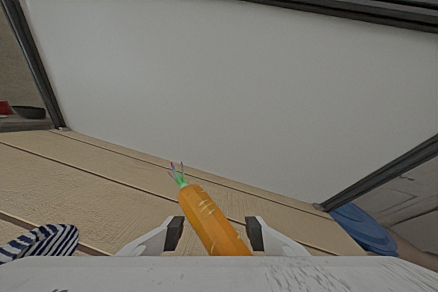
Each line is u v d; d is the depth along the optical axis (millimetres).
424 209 1174
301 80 282
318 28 236
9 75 648
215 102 351
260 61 281
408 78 243
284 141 364
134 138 495
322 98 291
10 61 633
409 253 1050
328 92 282
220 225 72
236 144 405
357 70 253
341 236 340
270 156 399
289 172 414
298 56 263
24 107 509
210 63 305
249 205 370
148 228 234
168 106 390
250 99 326
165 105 390
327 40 241
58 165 333
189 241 229
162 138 462
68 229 197
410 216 1246
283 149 377
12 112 510
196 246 224
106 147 492
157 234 64
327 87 278
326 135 330
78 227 207
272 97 313
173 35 293
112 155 447
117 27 310
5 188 239
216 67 306
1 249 156
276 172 426
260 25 252
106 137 529
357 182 375
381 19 209
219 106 354
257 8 241
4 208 207
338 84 271
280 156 391
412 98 256
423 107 260
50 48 379
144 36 307
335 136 326
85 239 194
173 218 81
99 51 350
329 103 292
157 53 320
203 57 302
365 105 279
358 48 238
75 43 354
